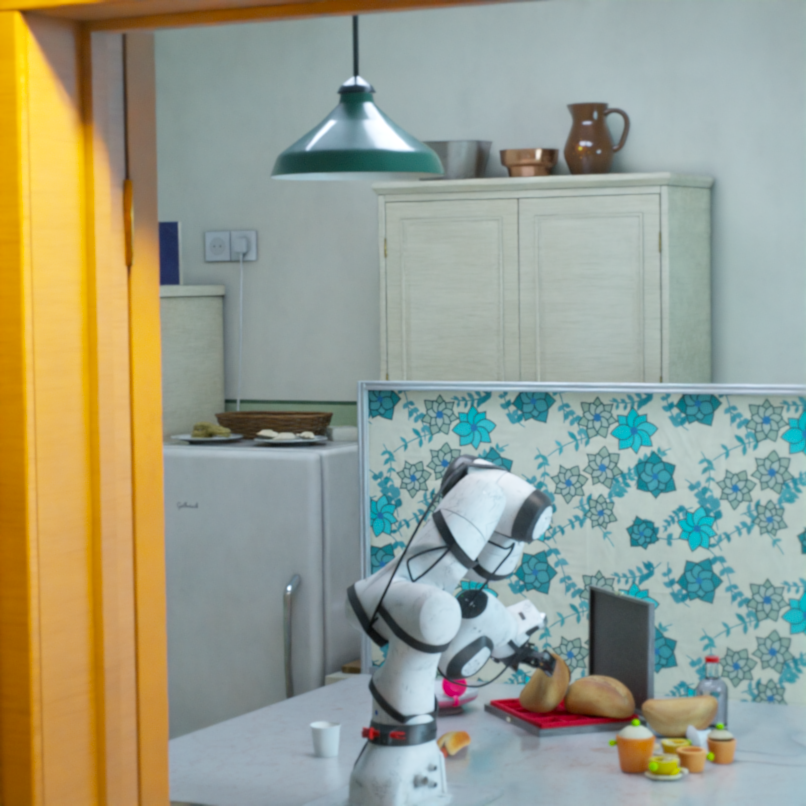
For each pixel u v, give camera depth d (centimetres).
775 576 487.5
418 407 524.8
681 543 496.9
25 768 222.7
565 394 507.6
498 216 566.2
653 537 499.9
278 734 464.0
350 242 621.9
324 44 622.3
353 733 464.0
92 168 227.5
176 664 584.3
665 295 546.2
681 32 572.9
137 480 236.9
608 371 554.1
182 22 221.5
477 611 435.0
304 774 426.3
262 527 569.6
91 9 217.6
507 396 514.2
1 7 218.9
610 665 484.7
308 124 626.1
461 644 436.6
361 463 530.8
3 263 220.5
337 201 623.1
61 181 224.6
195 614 580.7
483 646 437.4
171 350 617.3
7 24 218.7
